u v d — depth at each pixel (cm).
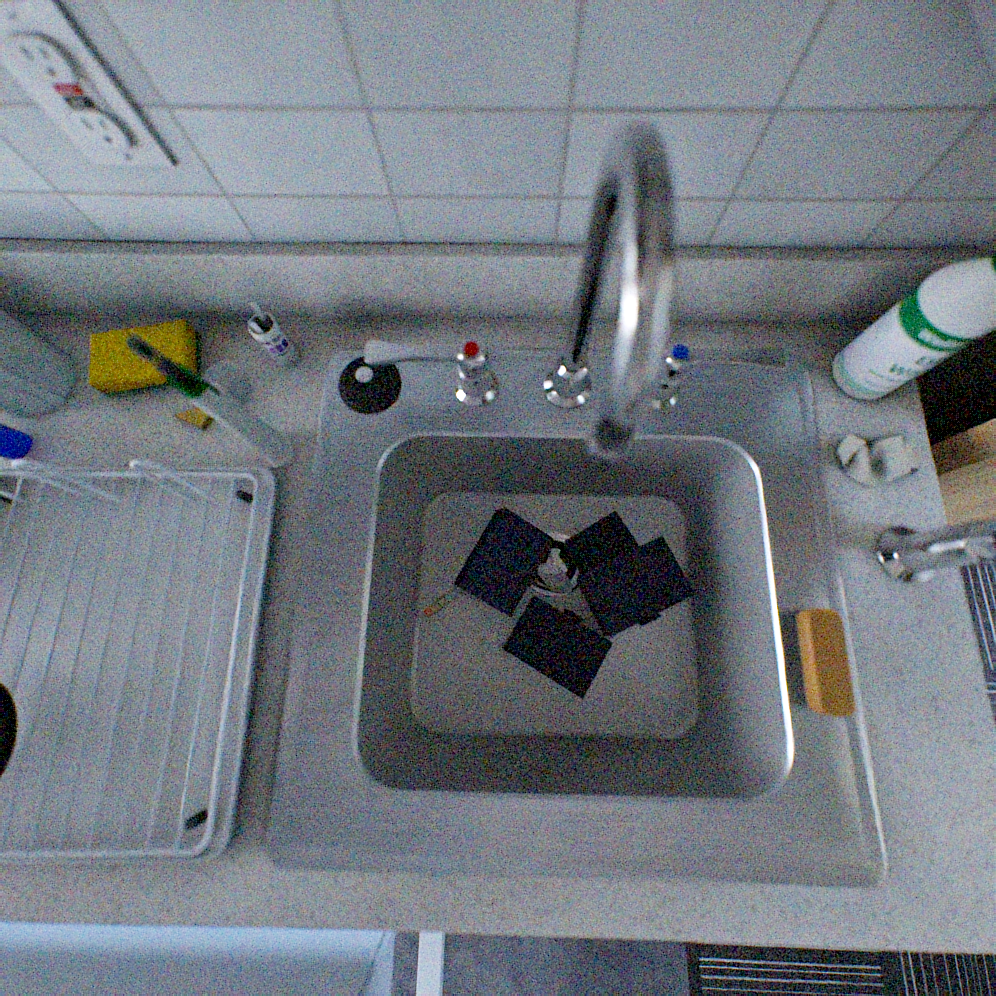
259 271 50.0
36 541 50.4
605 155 25.7
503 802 43.9
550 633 62.3
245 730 44.9
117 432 54.0
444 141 38.1
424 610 66.1
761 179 40.8
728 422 53.5
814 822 43.3
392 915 41.9
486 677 64.9
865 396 53.3
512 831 43.3
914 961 115.4
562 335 56.8
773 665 47.9
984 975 114.6
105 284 52.4
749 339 56.5
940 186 41.3
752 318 56.1
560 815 43.6
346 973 42.5
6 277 51.8
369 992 41.7
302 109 35.9
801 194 42.1
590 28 30.8
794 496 51.2
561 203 43.6
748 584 53.0
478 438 54.2
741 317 56.0
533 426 53.5
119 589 49.1
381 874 42.7
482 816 43.6
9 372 56.1
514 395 54.5
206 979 41.6
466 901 42.2
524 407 54.1
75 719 45.9
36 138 38.7
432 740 59.9
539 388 54.7
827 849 42.8
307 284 51.9
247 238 48.1
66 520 51.0
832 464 52.4
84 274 51.0
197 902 42.3
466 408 54.1
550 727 63.2
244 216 45.5
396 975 115.0
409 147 38.6
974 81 33.5
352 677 46.8
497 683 64.7
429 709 63.9
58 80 33.8
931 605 48.4
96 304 55.8
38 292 54.0
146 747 45.2
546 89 34.3
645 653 65.5
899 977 114.6
